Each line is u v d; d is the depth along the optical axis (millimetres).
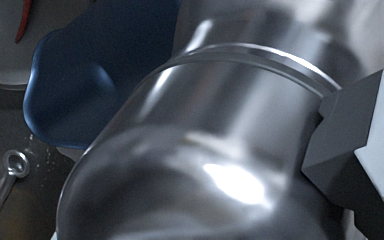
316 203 89
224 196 86
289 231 87
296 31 114
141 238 89
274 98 98
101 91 354
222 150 88
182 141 89
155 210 87
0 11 512
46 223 578
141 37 330
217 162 87
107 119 369
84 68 358
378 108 87
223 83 99
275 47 109
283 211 87
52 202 567
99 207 92
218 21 120
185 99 97
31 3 494
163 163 88
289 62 107
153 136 91
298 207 88
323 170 88
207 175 87
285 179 88
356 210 91
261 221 86
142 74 337
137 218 89
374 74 93
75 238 96
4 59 528
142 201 88
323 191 90
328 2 120
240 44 110
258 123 93
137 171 89
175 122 92
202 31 120
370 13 121
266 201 86
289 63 107
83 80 356
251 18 117
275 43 110
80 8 484
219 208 86
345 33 117
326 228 89
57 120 369
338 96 96
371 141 82
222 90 98
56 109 367
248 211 86
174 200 87
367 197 89
